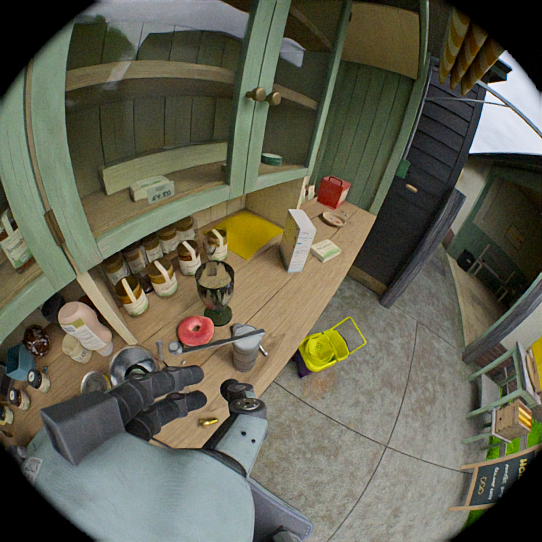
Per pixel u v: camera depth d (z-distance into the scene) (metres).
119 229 0.231
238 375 0.403
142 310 0.442
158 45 0.194
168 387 0.134
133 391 0.094
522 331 0.750
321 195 1.170
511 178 1.118
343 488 0.614
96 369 0.307
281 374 1.197
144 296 0.447
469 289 2.453
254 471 0.699
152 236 0.539
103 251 0.219
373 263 1.785
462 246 2.989
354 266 1.946
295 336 0.503
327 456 0.796
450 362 1.334
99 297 0.257
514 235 1.831
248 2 0.117
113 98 0.191
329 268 0.730
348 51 0.558
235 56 0.375
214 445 0.066
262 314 0.537
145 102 0.306
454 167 0.872
